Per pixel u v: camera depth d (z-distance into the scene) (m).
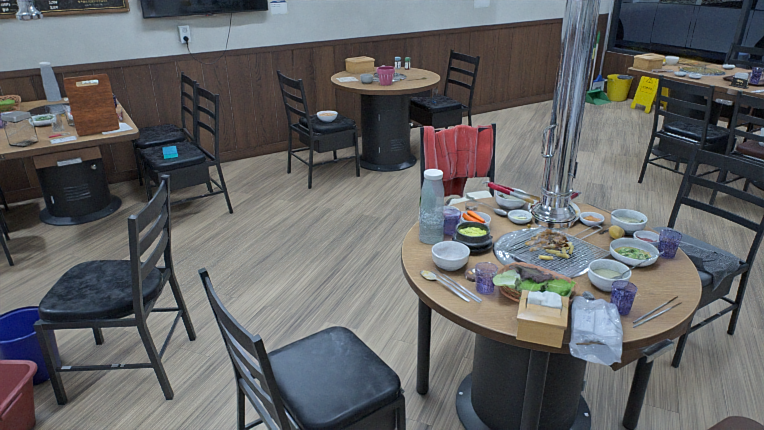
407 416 2.245
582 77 1.656
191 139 4.234
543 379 1.666
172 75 4.407
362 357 1.876
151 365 2.259
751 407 2.275
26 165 4.112
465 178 3.112
